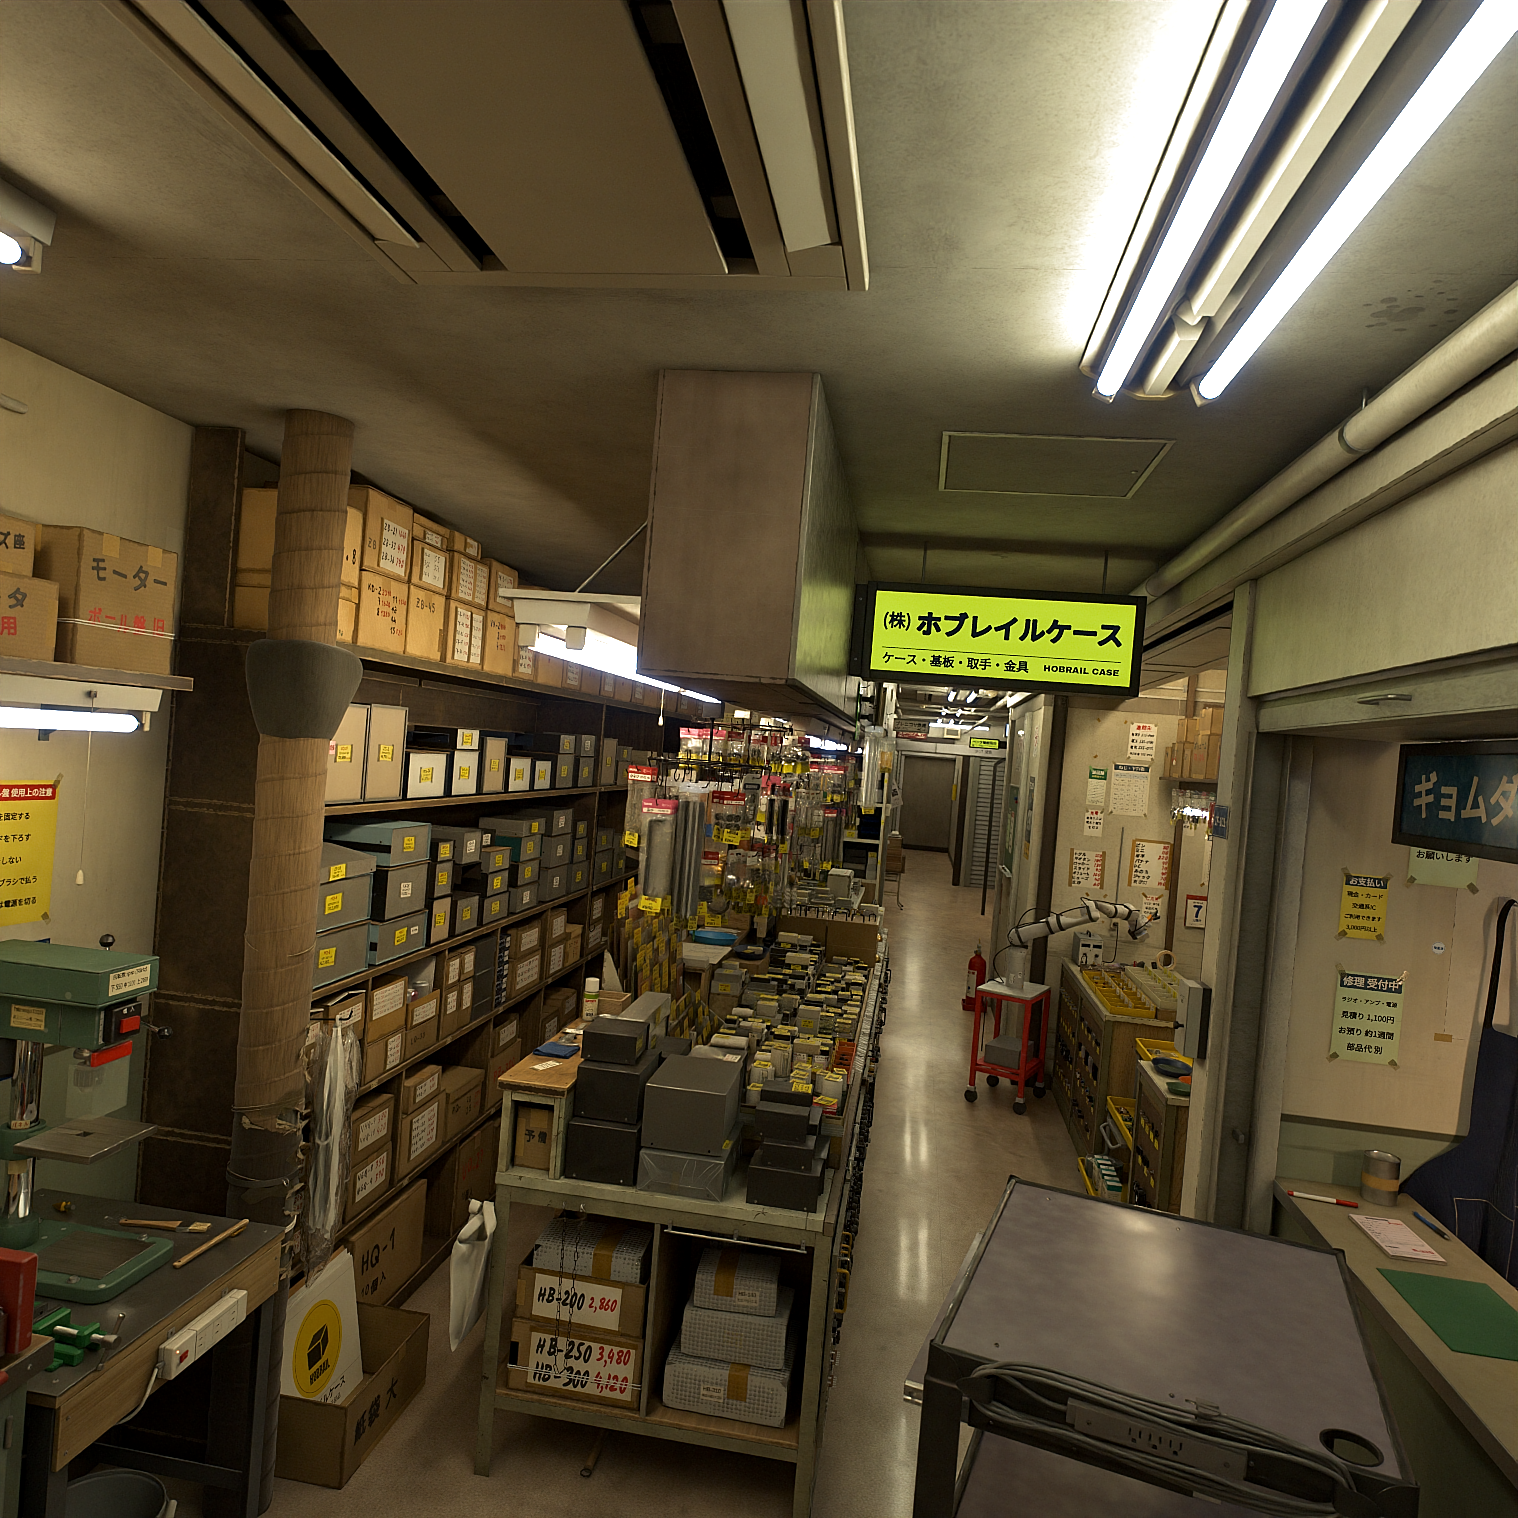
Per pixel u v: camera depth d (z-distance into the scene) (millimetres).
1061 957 6092
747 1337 2563
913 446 2225
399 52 1010
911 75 1025
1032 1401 1347
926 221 1298
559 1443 2716
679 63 1081
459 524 3495
